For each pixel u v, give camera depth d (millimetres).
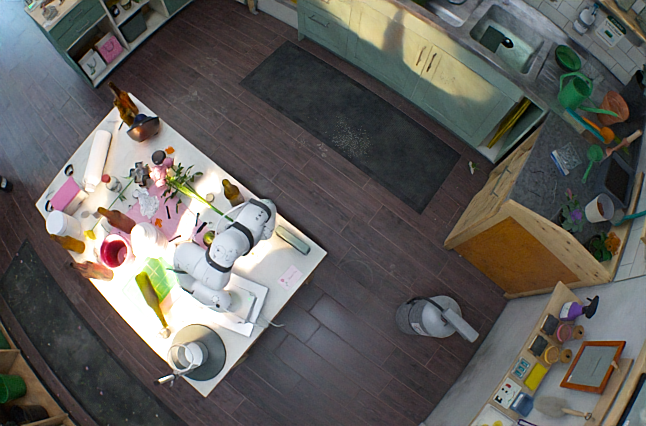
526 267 1755
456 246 2199
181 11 2882
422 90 2327
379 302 2264
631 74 1538
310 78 2674
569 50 1711
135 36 2659
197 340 1345
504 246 1765
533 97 1678
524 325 1821
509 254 1789
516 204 1432
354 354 2179
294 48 2753
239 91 2646
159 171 1361
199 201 1440
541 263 1611
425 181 2470
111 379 2083
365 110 2606
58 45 1981
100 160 1485
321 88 2651
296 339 2200
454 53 1854
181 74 2695
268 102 2618
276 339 2199
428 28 1826
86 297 2231
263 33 2802
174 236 1463
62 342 2130
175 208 1494
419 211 2416
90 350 2129
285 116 2590
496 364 1806
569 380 1072
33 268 2265
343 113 2597
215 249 928
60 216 1327
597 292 1323
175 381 2108
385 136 2553
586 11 1441
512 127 2464
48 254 2302
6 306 2175
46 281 2243
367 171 2483
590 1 1409
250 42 2776
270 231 1146
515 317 1998
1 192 2430
